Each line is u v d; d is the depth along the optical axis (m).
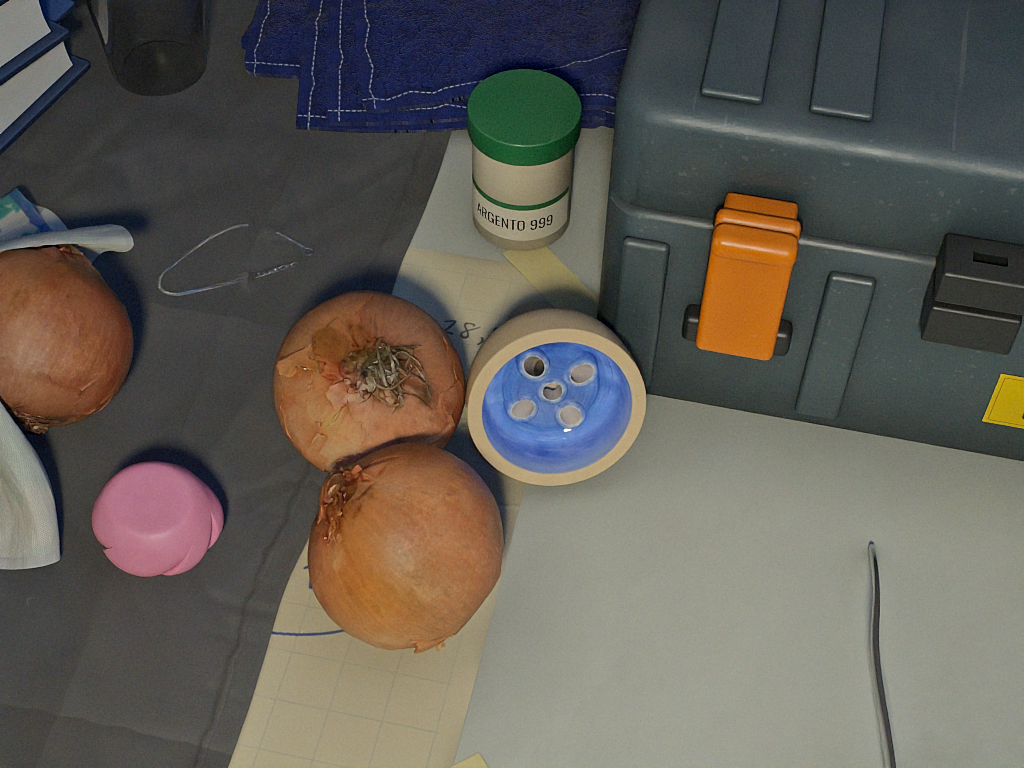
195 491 0.601
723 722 0.583
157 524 0.592
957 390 0.630
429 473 0.562
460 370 0.626
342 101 0.769
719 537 0.633
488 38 0.774
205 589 0.613
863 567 0.626
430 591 0.551
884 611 0.614
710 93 0.558
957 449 0.662
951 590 0.620
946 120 0.555
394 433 0.603
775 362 0.640
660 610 0.612
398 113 0.767
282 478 0.646
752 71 0.564
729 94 0.557
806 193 0.567
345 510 0.557
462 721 0.581
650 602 0.614
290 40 0.789
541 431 0.650
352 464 0.577
